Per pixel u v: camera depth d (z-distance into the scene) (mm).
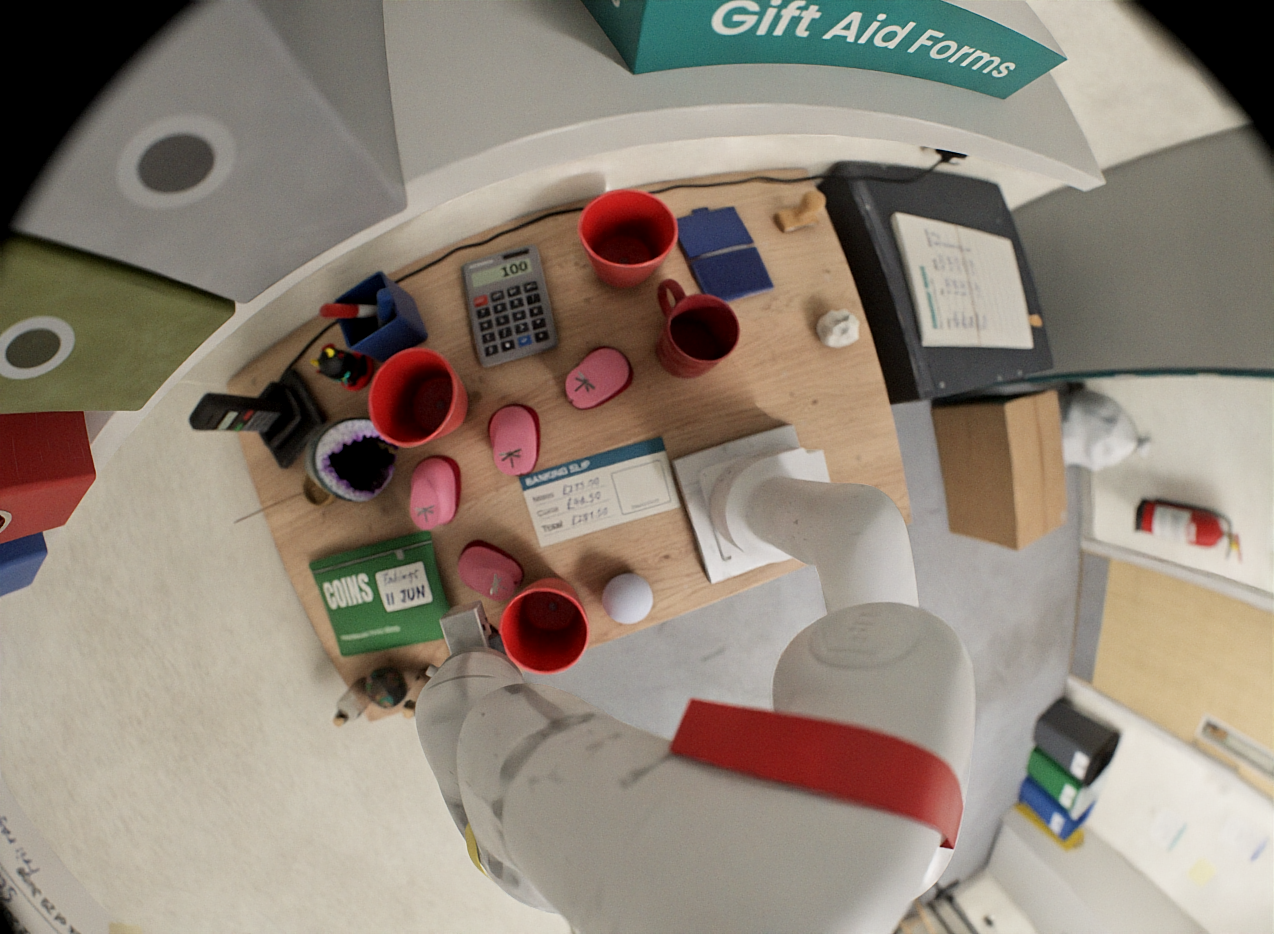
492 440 457
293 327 393
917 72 89
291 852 315
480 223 398
